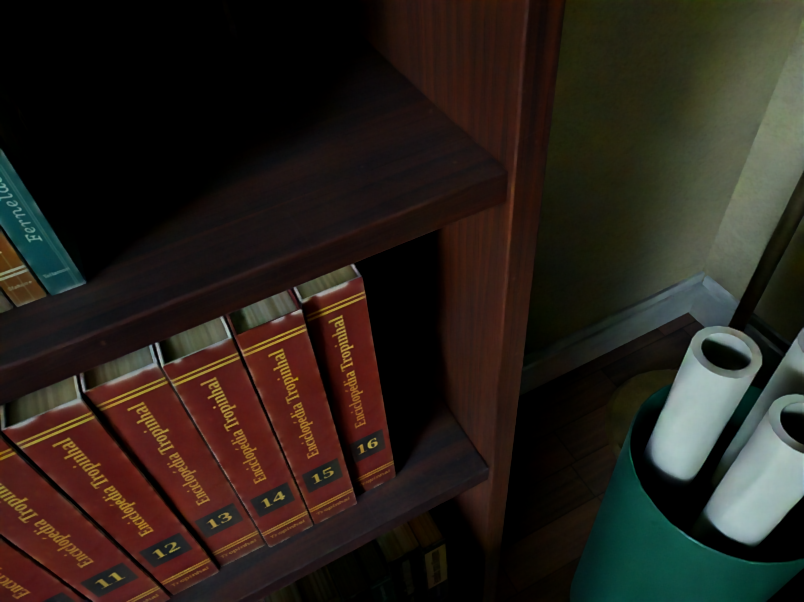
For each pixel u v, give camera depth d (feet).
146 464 1.359
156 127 1.301
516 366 1.573
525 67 0.967
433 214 1.103
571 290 3.631
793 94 3.175
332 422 1.556
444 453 1.993
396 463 1.982
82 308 0.971
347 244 1.056
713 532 1.963
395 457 1.996
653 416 2.392
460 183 1.107
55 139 1.299
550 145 2.757
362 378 1.529
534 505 3.615
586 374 4.180
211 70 1.446
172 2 1.630
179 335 1.238
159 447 1.342
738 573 1.904
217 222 1.084
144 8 1.609
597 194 3.147
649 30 2.582
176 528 1.554
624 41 2.558
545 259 3.308
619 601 2.515
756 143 3.479
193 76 1.434
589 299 3.795
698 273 4.217
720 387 1.711
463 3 1.044
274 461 1.552
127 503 1.401
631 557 2.252
